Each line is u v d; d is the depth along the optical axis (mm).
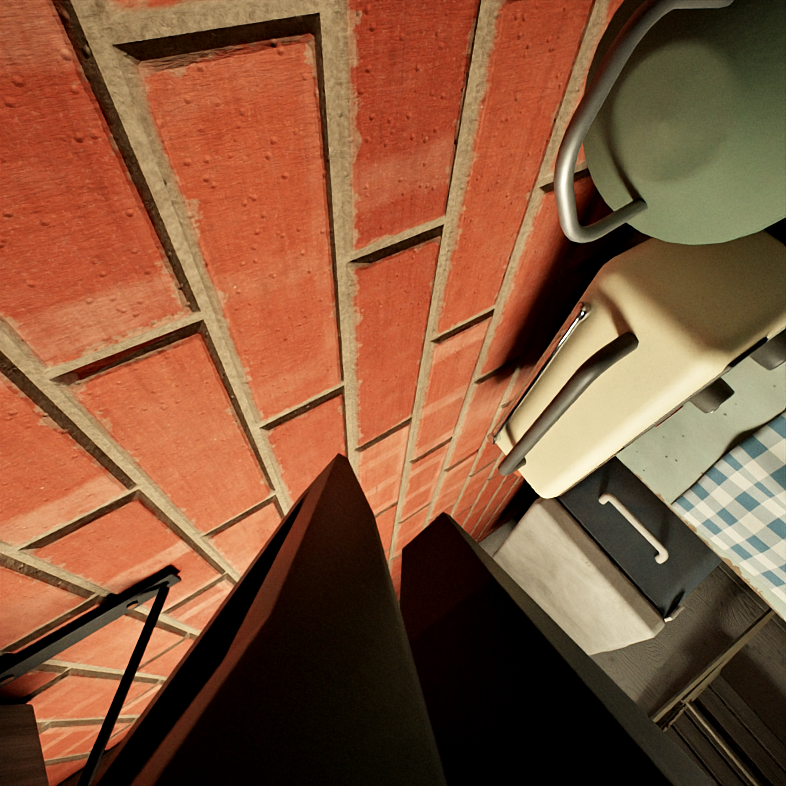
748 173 139
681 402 276
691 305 251
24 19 110
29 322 161
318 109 167
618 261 268
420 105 191
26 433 193
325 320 254
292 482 375
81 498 241
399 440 445
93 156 137
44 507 230
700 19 130
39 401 187
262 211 183
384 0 154
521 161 253
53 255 150
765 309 256
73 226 147
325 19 150
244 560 435
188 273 188
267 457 330
